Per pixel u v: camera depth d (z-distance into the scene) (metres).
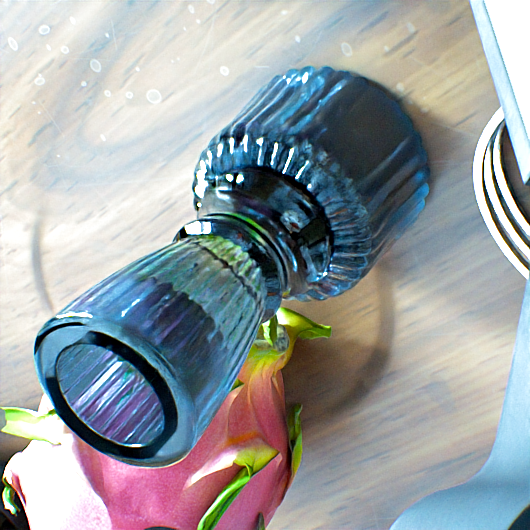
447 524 0.054
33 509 0.330
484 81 0.273
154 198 0.342
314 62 0.292
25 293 0.393
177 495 0.305
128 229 0.354
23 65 0.339
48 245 0.374
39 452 0.321
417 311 0.318
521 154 0.073
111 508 0.307
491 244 0.296
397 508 0.363
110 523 0.309
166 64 0.314
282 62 0.296
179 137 0.325
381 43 0.280
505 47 0.081
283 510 0.389
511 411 0.062
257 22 0.294
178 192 0.336
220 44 0.302
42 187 0.362
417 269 0.311
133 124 0.331
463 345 0.317
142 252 0.356
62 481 0.312
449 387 0.327
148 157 0.335
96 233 0.361
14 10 0.329
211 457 0.304
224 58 0.304
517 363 0.063
